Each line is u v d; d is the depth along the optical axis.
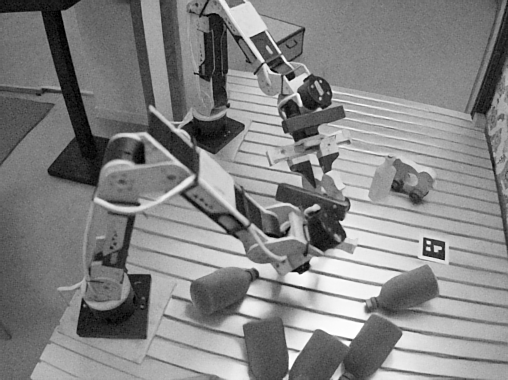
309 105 0.824
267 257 0.636
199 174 0.525
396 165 1.015
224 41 0.965
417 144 1.177
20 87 2.743
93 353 0.728
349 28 3.503
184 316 0.795
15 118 2.540
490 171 1.100
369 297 0.826
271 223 0.640
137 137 0.529
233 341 0.760
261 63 0.832
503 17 1.024
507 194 1.011
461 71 3.052
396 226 0.960
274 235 0.630
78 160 2.171
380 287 0.843
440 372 0.699
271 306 0.814
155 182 0.505
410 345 0.746
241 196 0.609
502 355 0.709
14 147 2.322
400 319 0.788
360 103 1.318
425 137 1.202
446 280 0.859
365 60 3.081
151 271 0.882
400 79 2.898
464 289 0.830
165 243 0.921
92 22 2.046
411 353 0.734
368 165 1.121
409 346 0.744
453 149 1.166
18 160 2.247
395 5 4.018
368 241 0.929
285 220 0.679
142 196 1.023
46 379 0.678
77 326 0.740
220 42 0.963
